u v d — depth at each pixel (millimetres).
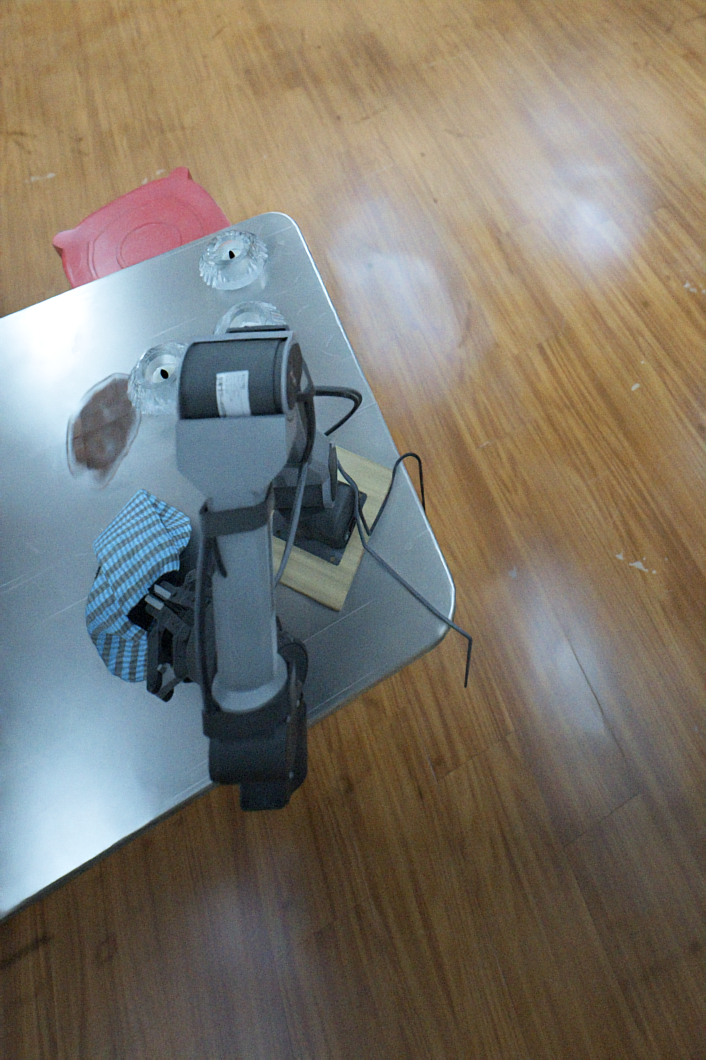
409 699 1352
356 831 1235
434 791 1268
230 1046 1083
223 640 561
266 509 558
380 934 1156
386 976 1127
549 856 1213
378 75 2457
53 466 932
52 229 2051
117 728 759
